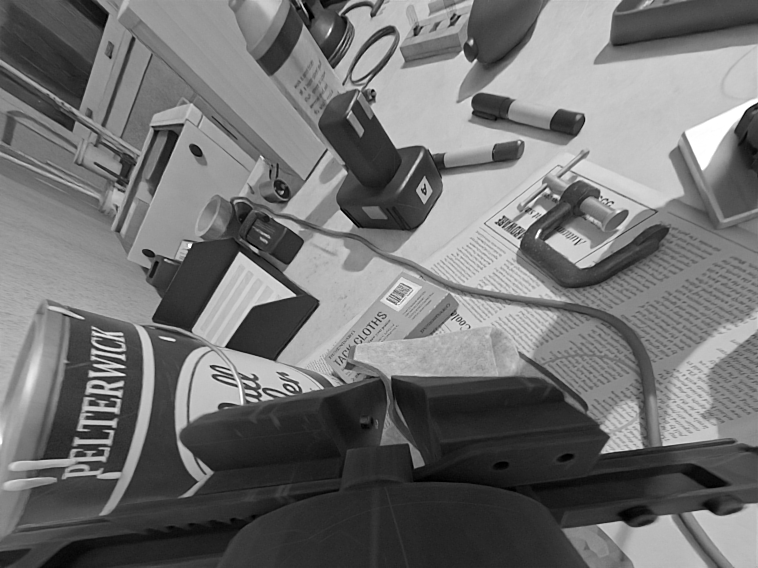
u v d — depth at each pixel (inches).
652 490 2.20
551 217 7.22
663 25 6.68
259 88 11.74
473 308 8.55
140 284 27.22
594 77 7.70
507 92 9.16
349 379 9.52
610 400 6.32
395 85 12.41
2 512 3.82
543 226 7.34
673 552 5.40
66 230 30.13
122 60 61.24
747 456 2.24
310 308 12.65
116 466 4.54
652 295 6.22
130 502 5.11
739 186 5.48
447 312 8.65
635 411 6.05
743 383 5.26
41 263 19.73
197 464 5.57
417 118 11.29
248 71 11.24
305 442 2.13
